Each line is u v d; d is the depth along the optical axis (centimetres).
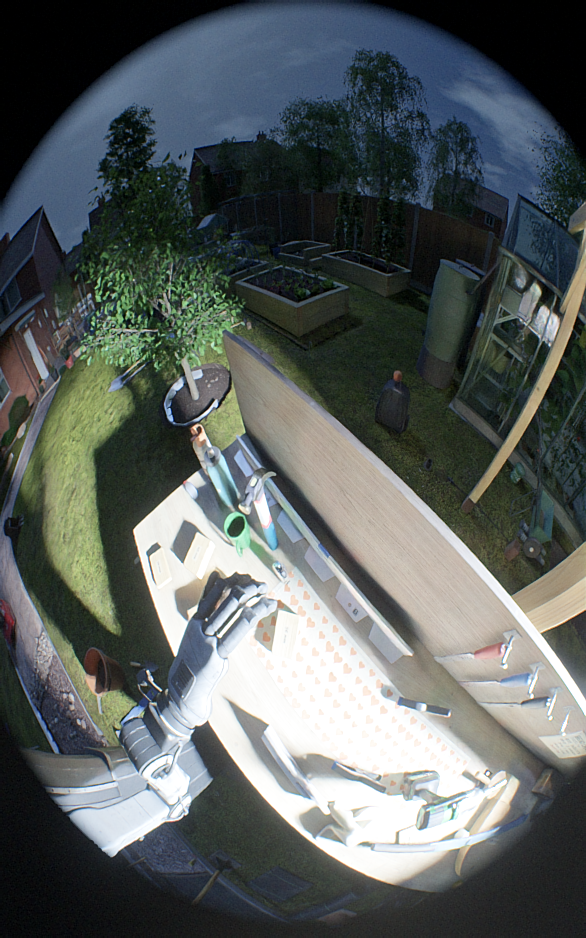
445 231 339.1
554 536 145.9
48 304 475.3
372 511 50.7
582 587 14.2
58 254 554.9
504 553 148.4
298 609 69.3
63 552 151.6
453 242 340.1
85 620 121.4
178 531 83.6
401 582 54.0
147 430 239.2
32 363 344.9
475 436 219.8
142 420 250.5
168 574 72.5
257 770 40.8
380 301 407.3
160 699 19.1
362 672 57.7
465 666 43.7
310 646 63.0
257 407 79.9
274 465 95.0
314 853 43.5
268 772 40.7
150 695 102.2
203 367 306.8
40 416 326.3
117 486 198.8
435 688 51.4
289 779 39.4
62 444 243.4
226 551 79.9
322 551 72.1
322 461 59.3
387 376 272.0
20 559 127.5
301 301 318.0
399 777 36.5
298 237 676.7
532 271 95.1
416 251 424.1
